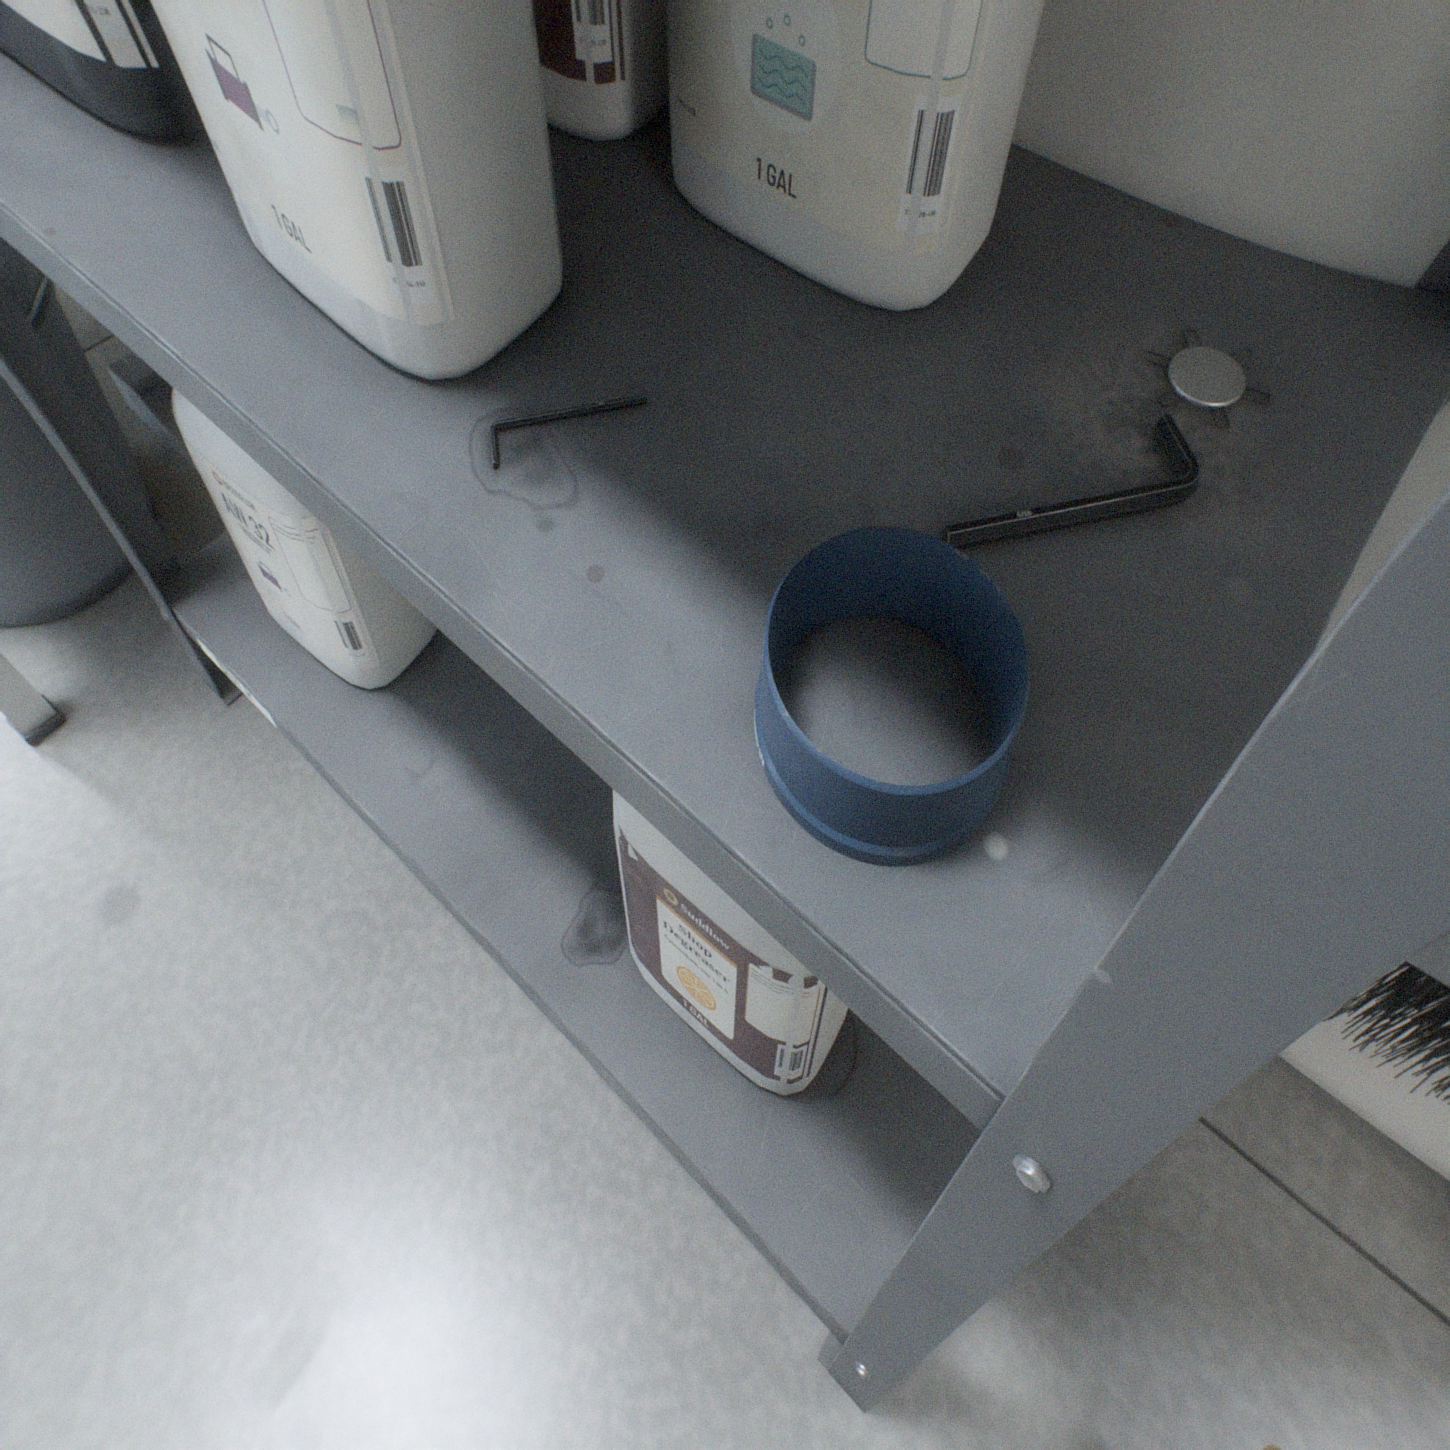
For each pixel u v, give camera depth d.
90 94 0.536
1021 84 0.450
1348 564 0.399
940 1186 0.667
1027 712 0.364
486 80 0.390
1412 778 0.146
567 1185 0.782
